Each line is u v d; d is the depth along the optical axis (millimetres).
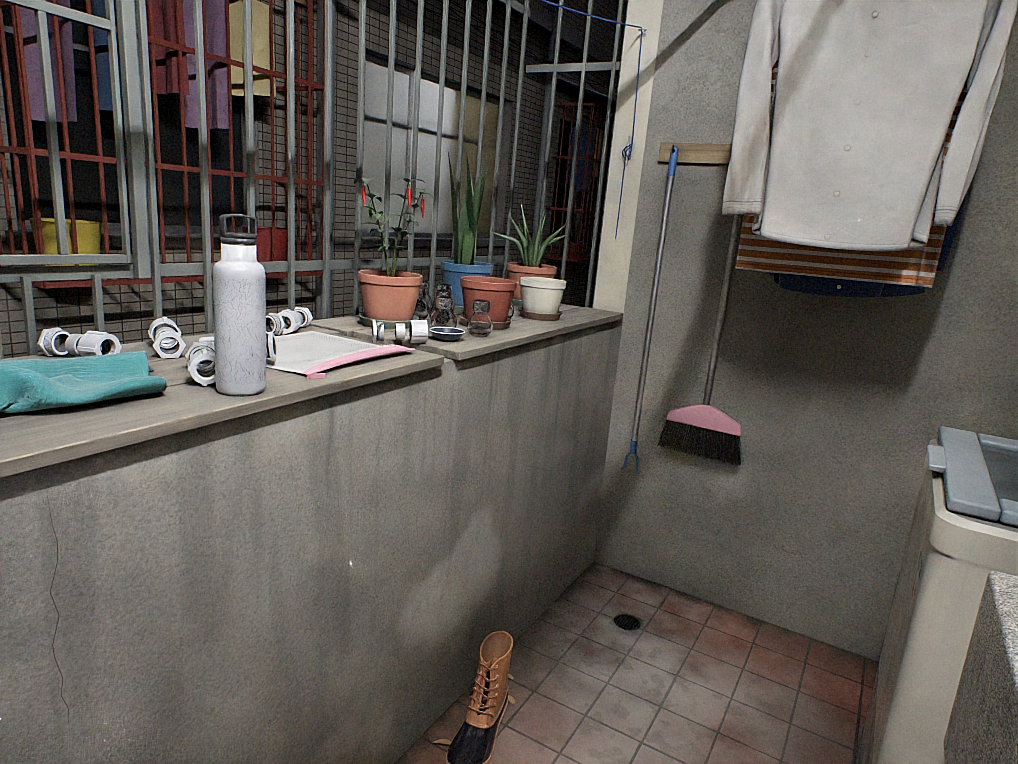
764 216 1591
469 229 2000
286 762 1273
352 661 1388
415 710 1649
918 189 1446
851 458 2089
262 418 1060
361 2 1687
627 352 2395
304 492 1172
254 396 1039
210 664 1068
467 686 1870
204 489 993
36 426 846
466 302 1781
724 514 2319
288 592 1187
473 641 1849
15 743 835
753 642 2192
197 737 1076
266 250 3844
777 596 2276
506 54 2264
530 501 1998
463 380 1547
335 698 1364
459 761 1564
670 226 2244
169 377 1102
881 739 1251
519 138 6526
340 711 1387
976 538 1066
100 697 918
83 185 3369
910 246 1502
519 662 1992
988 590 931
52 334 1152
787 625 2276
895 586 2090
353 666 1395
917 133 1434
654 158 2233
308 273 3980
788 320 2111
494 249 6519
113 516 881
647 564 2497
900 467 2027
